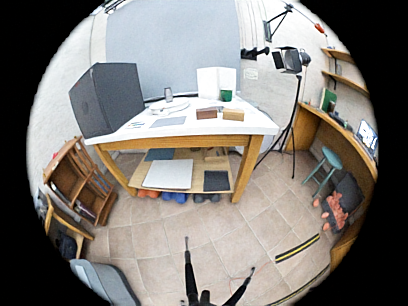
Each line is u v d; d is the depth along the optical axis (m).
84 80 0.201
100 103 0.296
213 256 0.478
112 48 0.431
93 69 0.188
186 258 0.289
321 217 0.435
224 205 0.790
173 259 0.459
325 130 0.800
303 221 0.505
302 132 1.051
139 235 0.572
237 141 0.444
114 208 0.725
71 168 0.393
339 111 0.479
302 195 0.702
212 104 0.597
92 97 0.267
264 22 0.356
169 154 1.067
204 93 0.735
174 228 0.652
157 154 1.078
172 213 0.752
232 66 0.646
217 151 1.062
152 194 0.835
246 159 0.483
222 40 0.509
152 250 0.493
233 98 0.756
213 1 0.230
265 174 0.994
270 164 1.097
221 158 0.930
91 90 0.245
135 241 0.524
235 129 0.355
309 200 0.632
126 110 0.475
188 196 0.878
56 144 0.327
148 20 0.330
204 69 0.613
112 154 1.290
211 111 0.385
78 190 0.369
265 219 0.637
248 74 0.774
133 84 0.494
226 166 0.897
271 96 0.877
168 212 0.758
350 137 0.215
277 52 0.444
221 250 0.509
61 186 0.253
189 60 0.631
